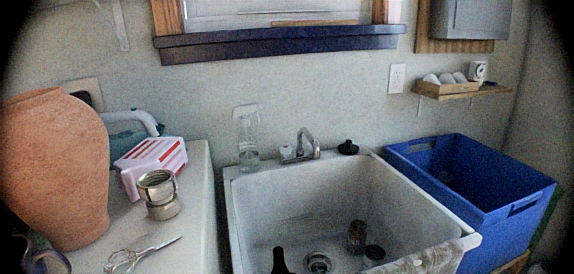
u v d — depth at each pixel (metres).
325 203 0.962
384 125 1.052
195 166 0.652
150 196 0.432
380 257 0.823
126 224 0.454
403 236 0.787
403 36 0.917
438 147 1.153
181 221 0.461
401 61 0.956
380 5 0.848
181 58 0.737
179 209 0.487
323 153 0.952
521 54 1.125
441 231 0.633
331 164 0.909
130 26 0.676
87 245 0.403
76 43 0.649
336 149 0.978
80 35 0.645
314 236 0.991
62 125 0.317
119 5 0.644
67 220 0.351
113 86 0.724
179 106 0.802
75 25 0.631
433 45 0.953
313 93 0.910
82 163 0.340
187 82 0.781
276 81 0.857
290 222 0.948
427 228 0.683
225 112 0.851
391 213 0.840
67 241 0.376
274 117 0.905
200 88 0.799
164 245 0.402
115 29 0.619
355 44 0.866
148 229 0.442
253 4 0.797
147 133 0.684
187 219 0.466
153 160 0.524
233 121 0.870
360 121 1.011
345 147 0.945
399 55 0.944
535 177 0.812
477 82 0.927
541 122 1.110
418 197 0.710
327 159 0.908
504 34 0.913
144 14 0.675
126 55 0.702
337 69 0.899
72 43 0.646
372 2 0.884
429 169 1.192
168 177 0.487
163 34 0.694
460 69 1.050
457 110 1.136
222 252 0.697
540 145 1.130
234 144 0.904
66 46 0.643
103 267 0.355
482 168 1.036
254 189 0.859
